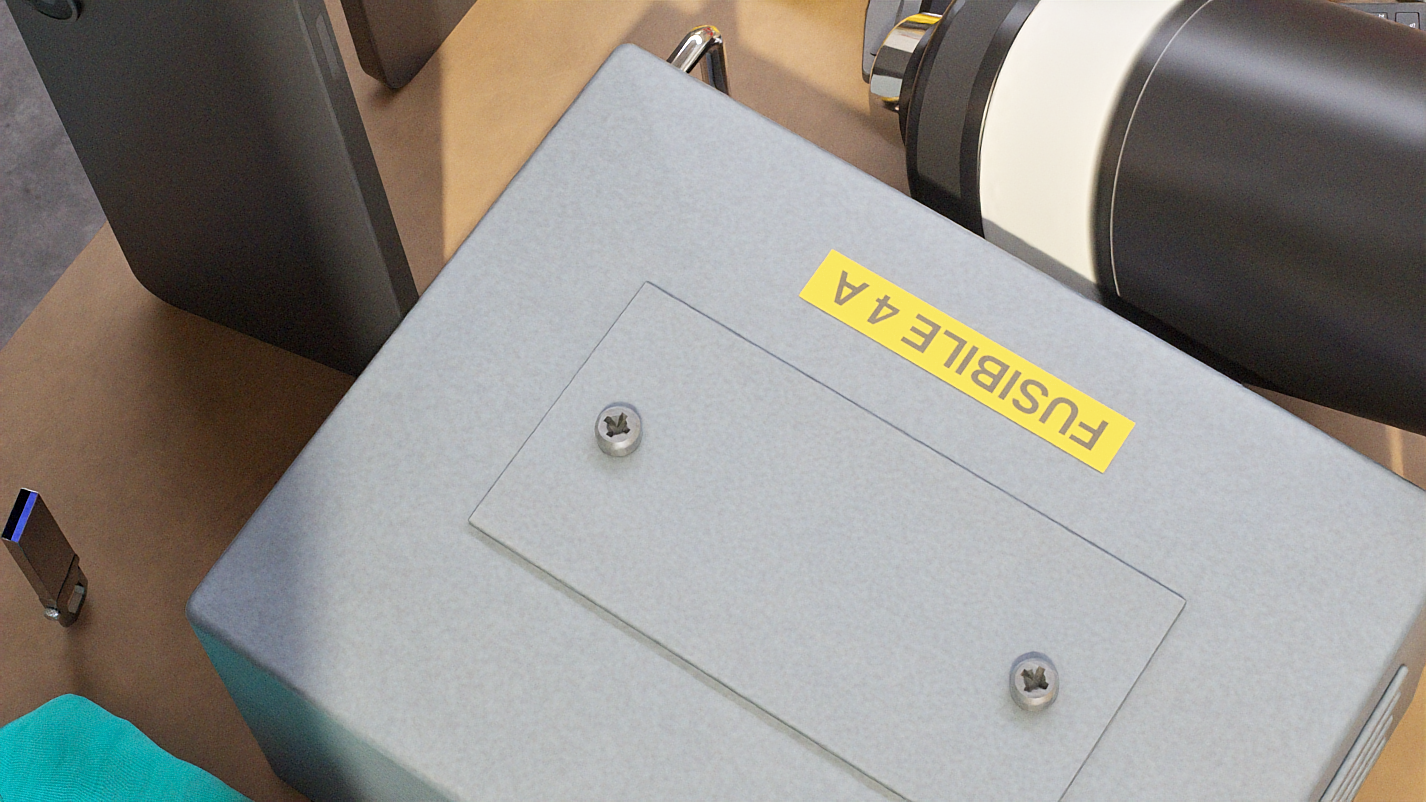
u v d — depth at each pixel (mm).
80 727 648
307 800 654
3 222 1620
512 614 576
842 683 562
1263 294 592
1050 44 627
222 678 606
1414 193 567
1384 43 594
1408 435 670
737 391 591
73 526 688
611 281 606
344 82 588
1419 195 566
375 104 732
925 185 655
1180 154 600
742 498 581
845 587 571
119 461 694
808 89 724
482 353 602
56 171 1631
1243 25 608
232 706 665
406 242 714
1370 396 590
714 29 650
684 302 603
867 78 714
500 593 578
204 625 581
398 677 572
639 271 607
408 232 715
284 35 568
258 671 578
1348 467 575
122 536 686
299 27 563
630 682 568
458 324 605
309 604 580
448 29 737
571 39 736
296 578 583
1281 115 589
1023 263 601
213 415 698
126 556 683
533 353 601
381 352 604
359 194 614
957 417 587
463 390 598
